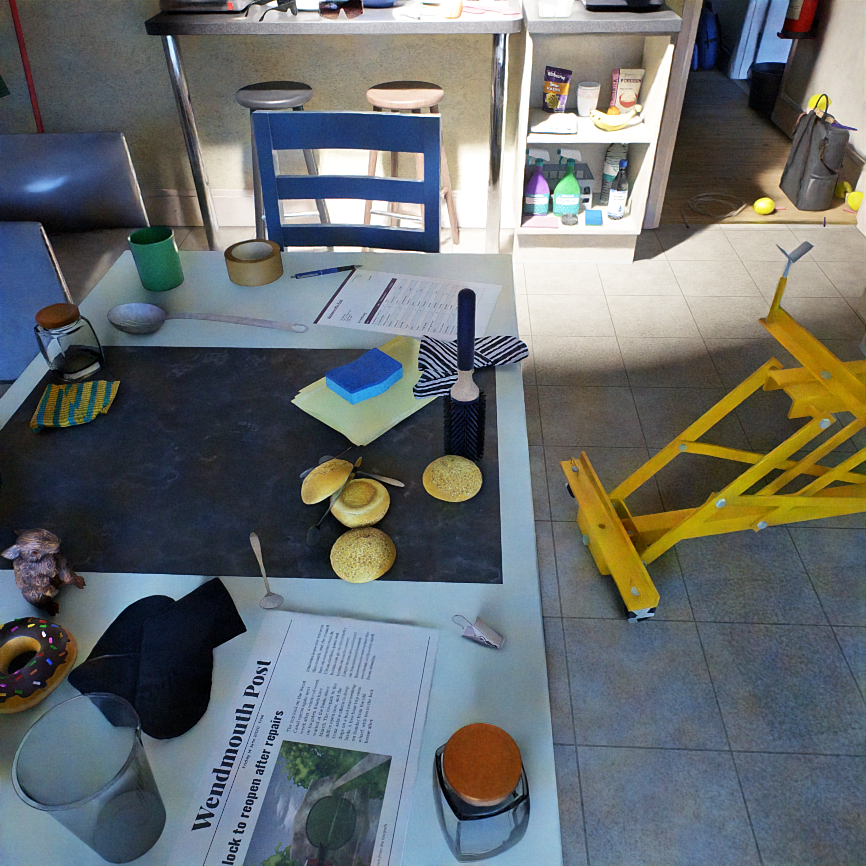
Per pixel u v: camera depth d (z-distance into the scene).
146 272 1.322
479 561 0.839
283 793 0.634
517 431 1.021
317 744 0.668
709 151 4.065
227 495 0.929
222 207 3.322
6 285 1.745
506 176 3.186
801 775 1.386
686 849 1.288
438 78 2.943
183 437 1.020
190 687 0.716
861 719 1.471
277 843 0.603
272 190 1.627
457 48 2.868
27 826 0.622
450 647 0.752
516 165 2.932
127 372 1.146
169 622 0.769
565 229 2.903
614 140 2.681
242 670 0.735
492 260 1.430
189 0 2.524
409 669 0.726
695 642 1.616
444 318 1.259
